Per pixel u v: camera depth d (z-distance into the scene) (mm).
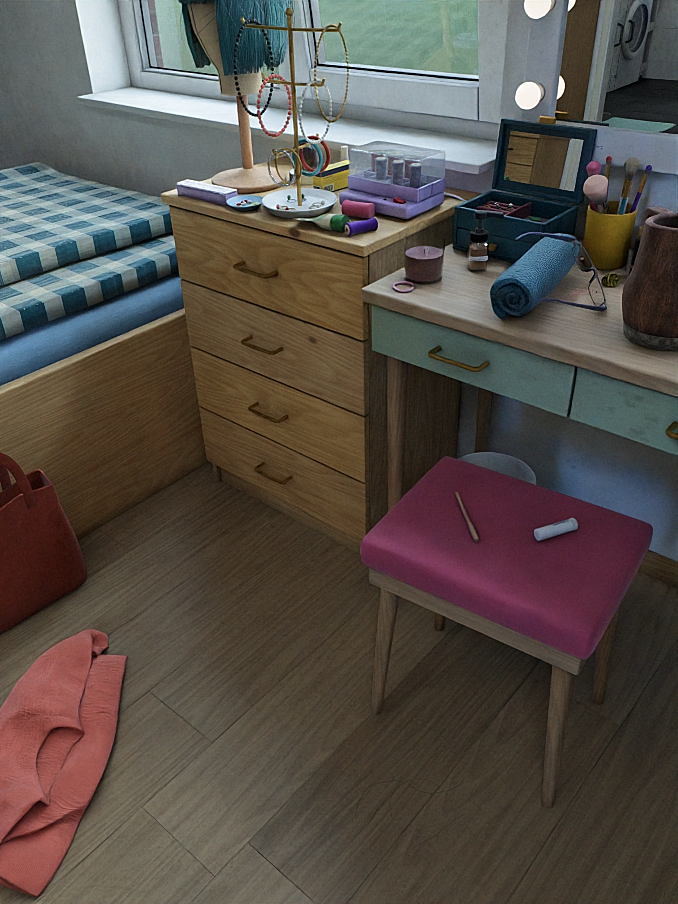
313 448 1819
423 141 1783
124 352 1921
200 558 1946
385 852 1323
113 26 2389
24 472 1822
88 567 1932
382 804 1394
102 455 1980
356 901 1260
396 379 1507
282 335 1712
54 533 1762
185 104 2227
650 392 1141
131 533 2035
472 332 1283
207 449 2129
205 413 2055
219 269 1753
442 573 1231
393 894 1267
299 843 1340
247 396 1898
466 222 1506
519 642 1216
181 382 2099
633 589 1811
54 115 2596
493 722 1526
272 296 1676
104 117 2428
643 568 1843
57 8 2345
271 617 1773
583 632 1123
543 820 1361
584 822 1356
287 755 1480
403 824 1362
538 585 1196
